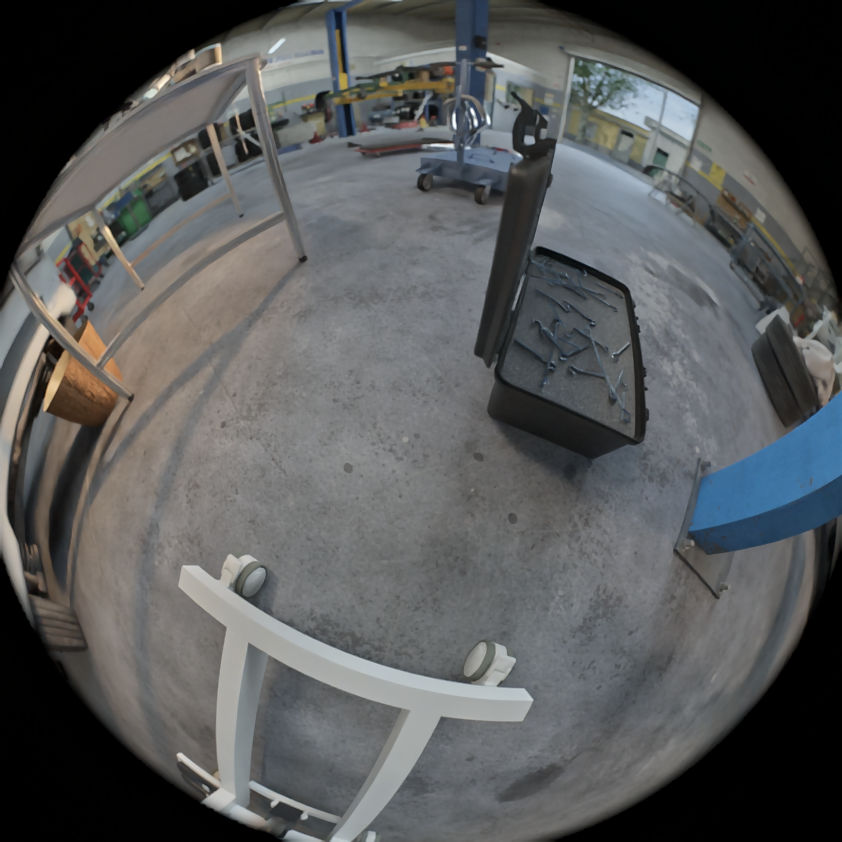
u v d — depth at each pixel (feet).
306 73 6.894
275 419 1.743
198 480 1.545
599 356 1.437
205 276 2.723
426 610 1.258
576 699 0.893
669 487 1.474
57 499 1.213
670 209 7.189
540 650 1.109
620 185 6.623
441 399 1.790
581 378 1.364
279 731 0.776
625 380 1.366
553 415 1.342
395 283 2.307
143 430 1.716
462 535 1.435
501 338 1.379
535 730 0.811
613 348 1.471
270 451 1.645
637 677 0.864
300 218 3.212
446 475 1.581
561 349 1.430
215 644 1.046
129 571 1.145
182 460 1.605
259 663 0.815
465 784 0.573
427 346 1.977
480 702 0.659
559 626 1.166
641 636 1.028
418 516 1.484
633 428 1.233
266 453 1.639
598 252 2.801
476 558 1.378
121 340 1.414
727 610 0.860
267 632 0.777
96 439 1.669
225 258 2.882
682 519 1.355
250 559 1.210
